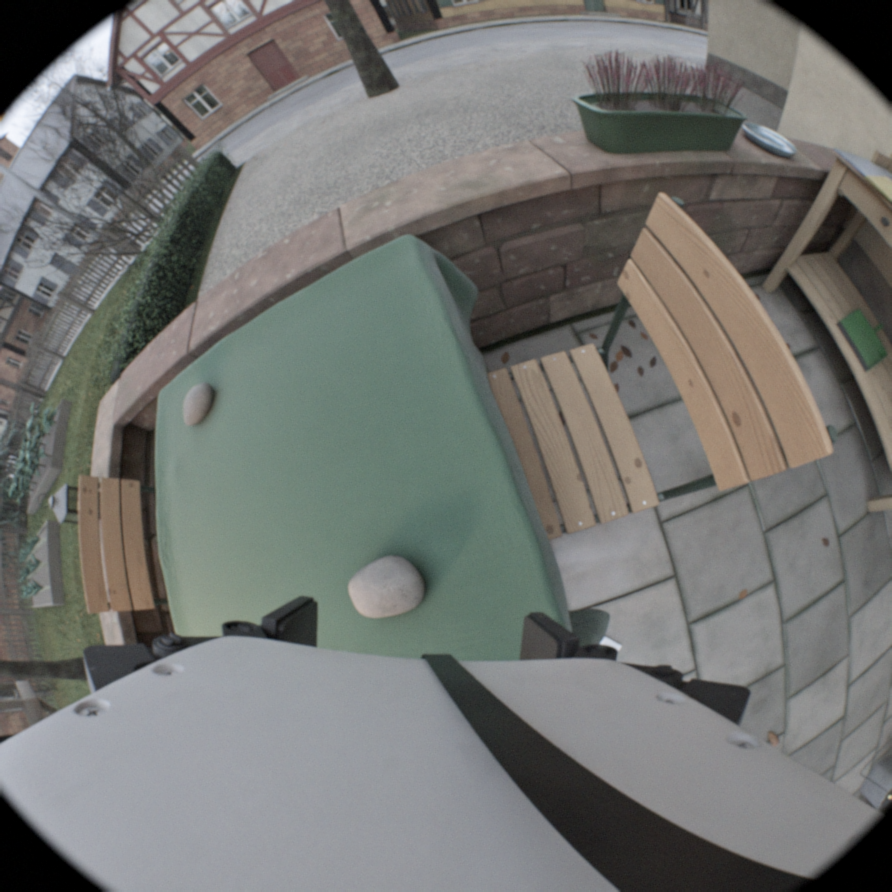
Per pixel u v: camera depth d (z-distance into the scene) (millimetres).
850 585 676
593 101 472
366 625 446
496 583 415
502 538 425
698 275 343
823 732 500
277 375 597
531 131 1653
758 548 876
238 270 797
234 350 659
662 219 356
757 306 269
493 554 424
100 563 598
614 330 667
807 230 604
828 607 700
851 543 717
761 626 799
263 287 725
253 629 83
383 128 2182
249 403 603
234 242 2240
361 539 477
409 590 403
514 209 694
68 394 3243
